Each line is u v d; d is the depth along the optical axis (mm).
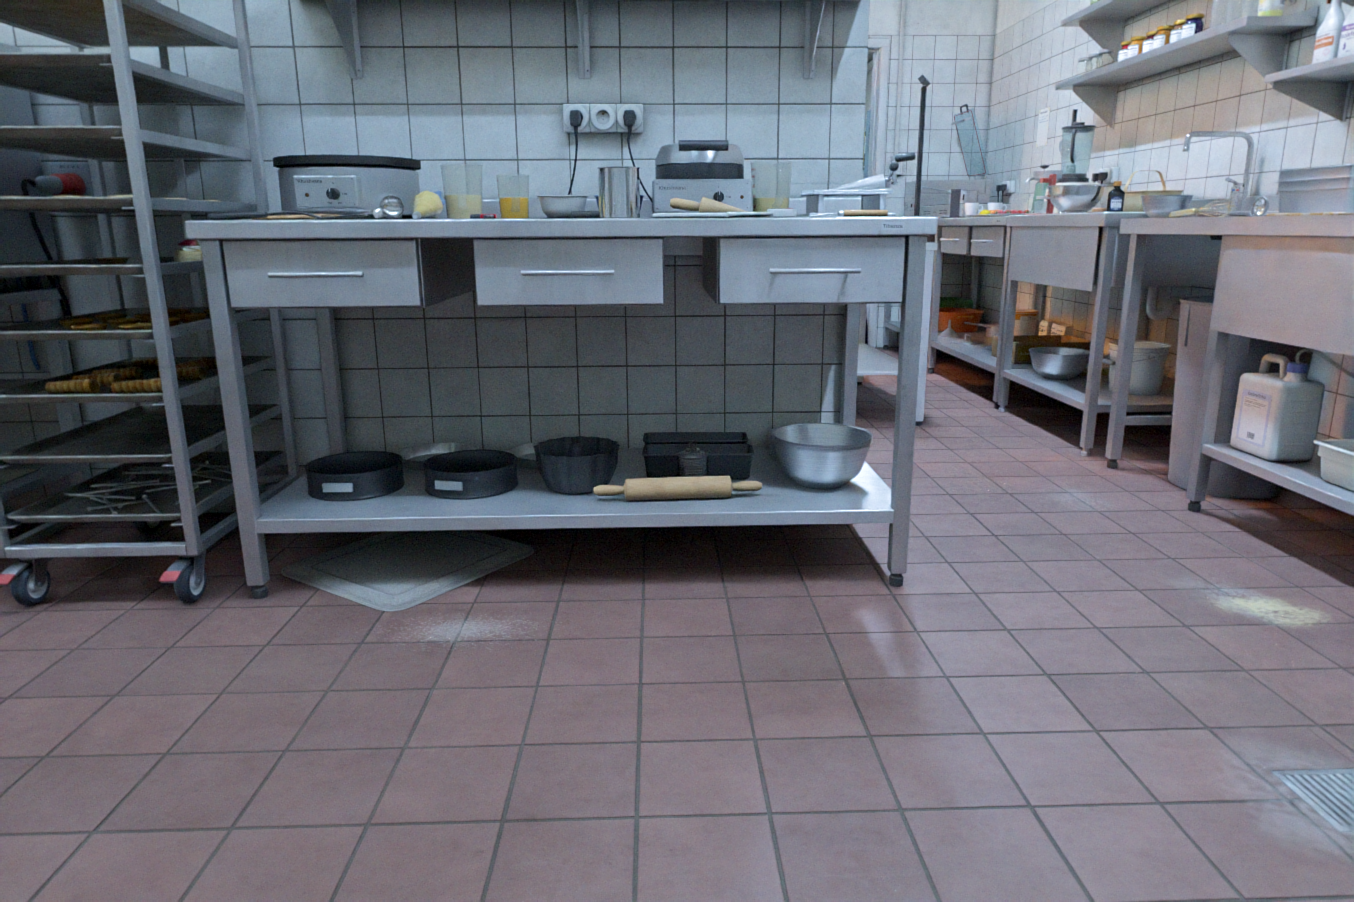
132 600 2111
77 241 2543
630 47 2470
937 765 1448
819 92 2514
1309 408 2395
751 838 1278
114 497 2185
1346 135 2937
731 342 2680
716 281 2001
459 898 1167
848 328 2615
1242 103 3452
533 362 2674
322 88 2466
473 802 1361
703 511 2109
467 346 2655
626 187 2069
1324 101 2932
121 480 2380
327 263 1928
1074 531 2550
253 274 1928
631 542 2481
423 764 1459
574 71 2478
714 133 2532
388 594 2119
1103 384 3757
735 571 2268
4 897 1173
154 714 1614
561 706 1633
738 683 1712
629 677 1737
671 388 2708
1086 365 4267
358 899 1166
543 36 2453
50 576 2260
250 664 1798
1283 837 1274
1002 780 1408
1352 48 2672
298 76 2457
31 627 1970
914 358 2024
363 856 1246
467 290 2435
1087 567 2282
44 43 2414
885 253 1964
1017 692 1673
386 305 1954
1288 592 2120
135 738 1538
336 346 2608
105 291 2580
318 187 2118
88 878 1206
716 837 1280
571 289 1960
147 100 2302
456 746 1511
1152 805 1346
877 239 1956
